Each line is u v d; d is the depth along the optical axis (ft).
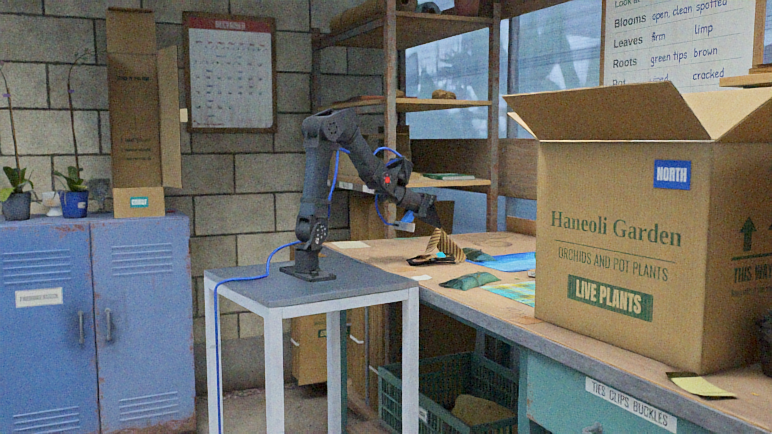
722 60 6.110
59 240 8.731
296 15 11.285
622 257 3.933
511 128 9.292
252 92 11.080
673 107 3.353
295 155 11.522
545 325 4.481
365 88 11.918
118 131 9.740
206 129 10.844
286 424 10.138
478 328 5.148
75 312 8.897
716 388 3.337
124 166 9.816
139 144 9.857
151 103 9.852
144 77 9.782
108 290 9.036
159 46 10.461
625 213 3.897
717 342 3.550
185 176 10.817
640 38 6.970
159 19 10.421
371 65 11.921
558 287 4.430
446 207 10.004
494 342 9.501
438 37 10.220
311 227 5.705
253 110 11.117
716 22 6.147
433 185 8.859
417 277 6.032
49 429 8.912
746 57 5.892
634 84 3.401
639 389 3.511
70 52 9.968
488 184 9.205
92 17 10.040
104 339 9.078
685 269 3.555
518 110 4.360
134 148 9.835
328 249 7.765
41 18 9.771
